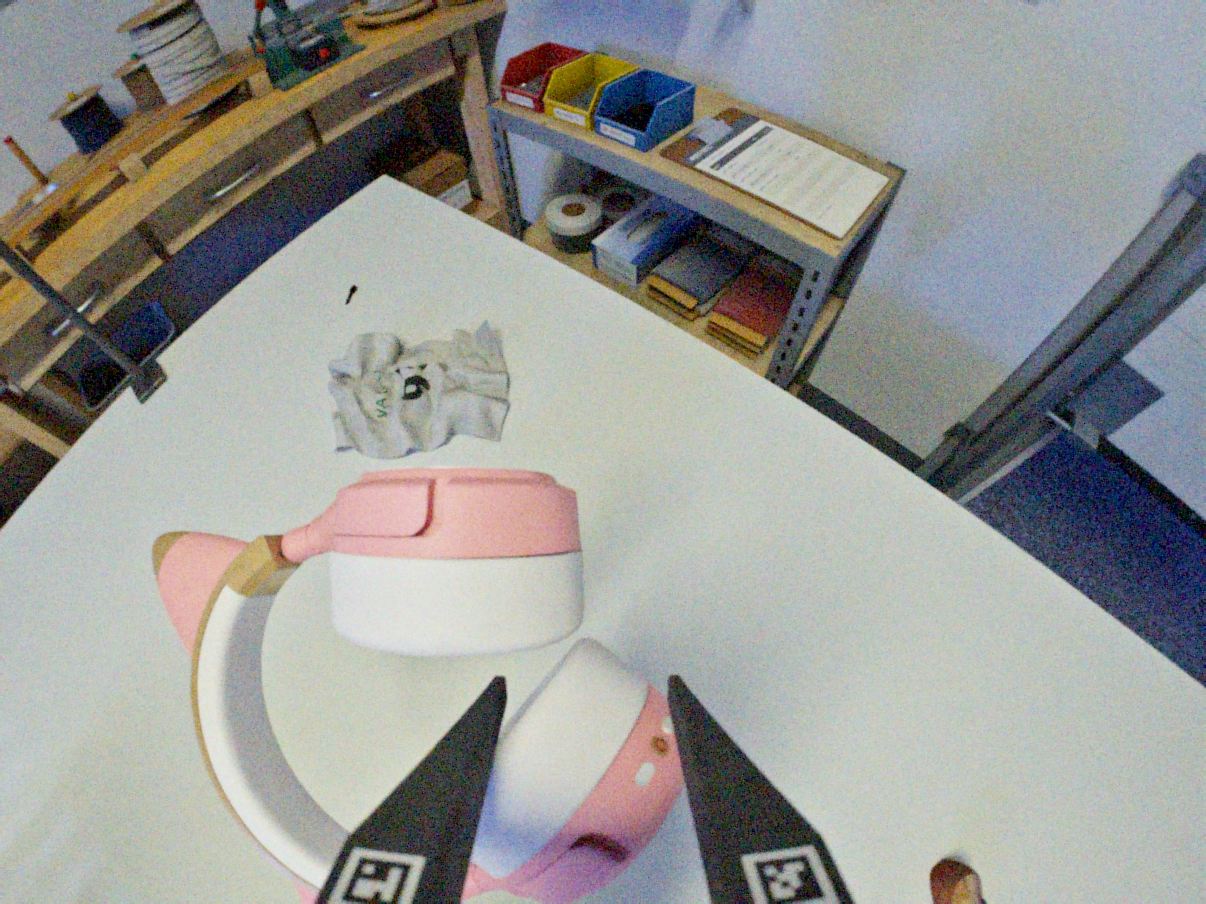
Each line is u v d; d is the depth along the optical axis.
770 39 0.747
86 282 0.693
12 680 0.431
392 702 0.462
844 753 0.432
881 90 0.694
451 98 1.424
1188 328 0.517
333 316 0.700
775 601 0.508
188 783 0.404
